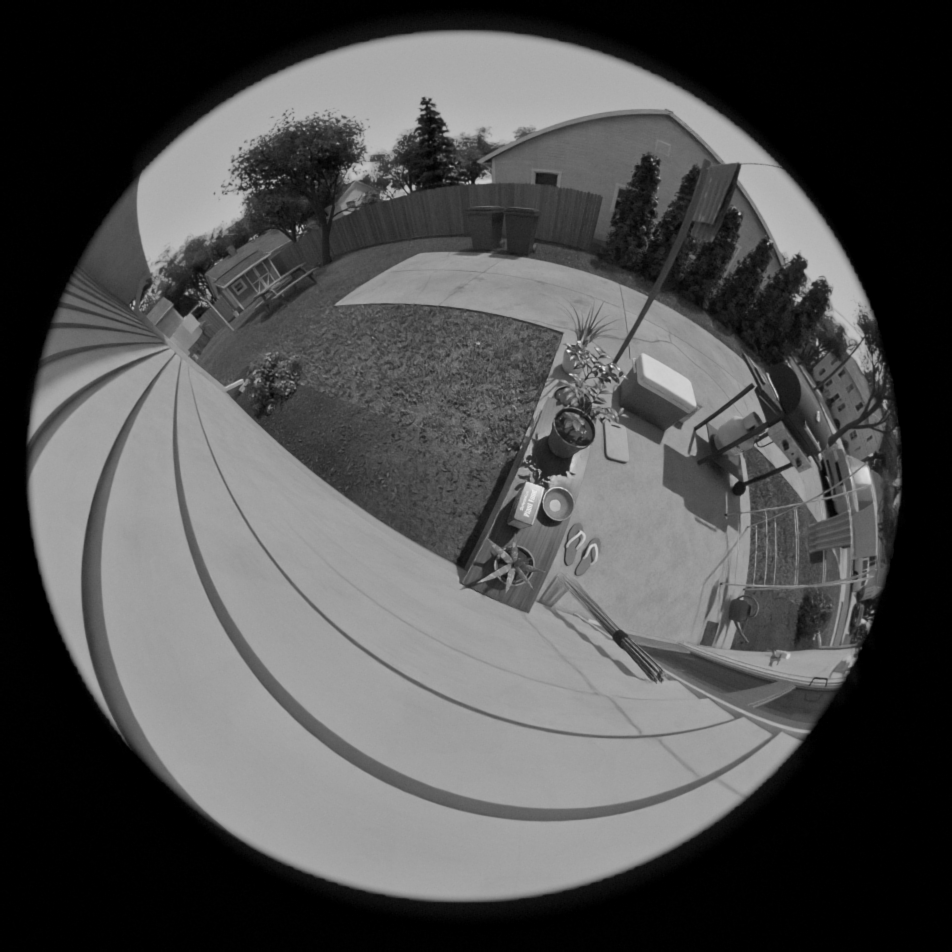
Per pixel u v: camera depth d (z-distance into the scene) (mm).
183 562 78
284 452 1248
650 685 203
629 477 1164
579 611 906
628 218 1855
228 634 73
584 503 1138
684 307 2340
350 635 180
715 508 969
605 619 489
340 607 219
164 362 386
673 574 876
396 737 74
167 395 255
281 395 1765
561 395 1182
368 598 277
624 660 358
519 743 89
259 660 75
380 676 134
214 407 697
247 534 203
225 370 2718
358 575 349
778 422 384
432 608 387
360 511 1106
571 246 3664
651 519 1040
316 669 104
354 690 104
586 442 693
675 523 999
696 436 1216
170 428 190
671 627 738
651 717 105
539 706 154
